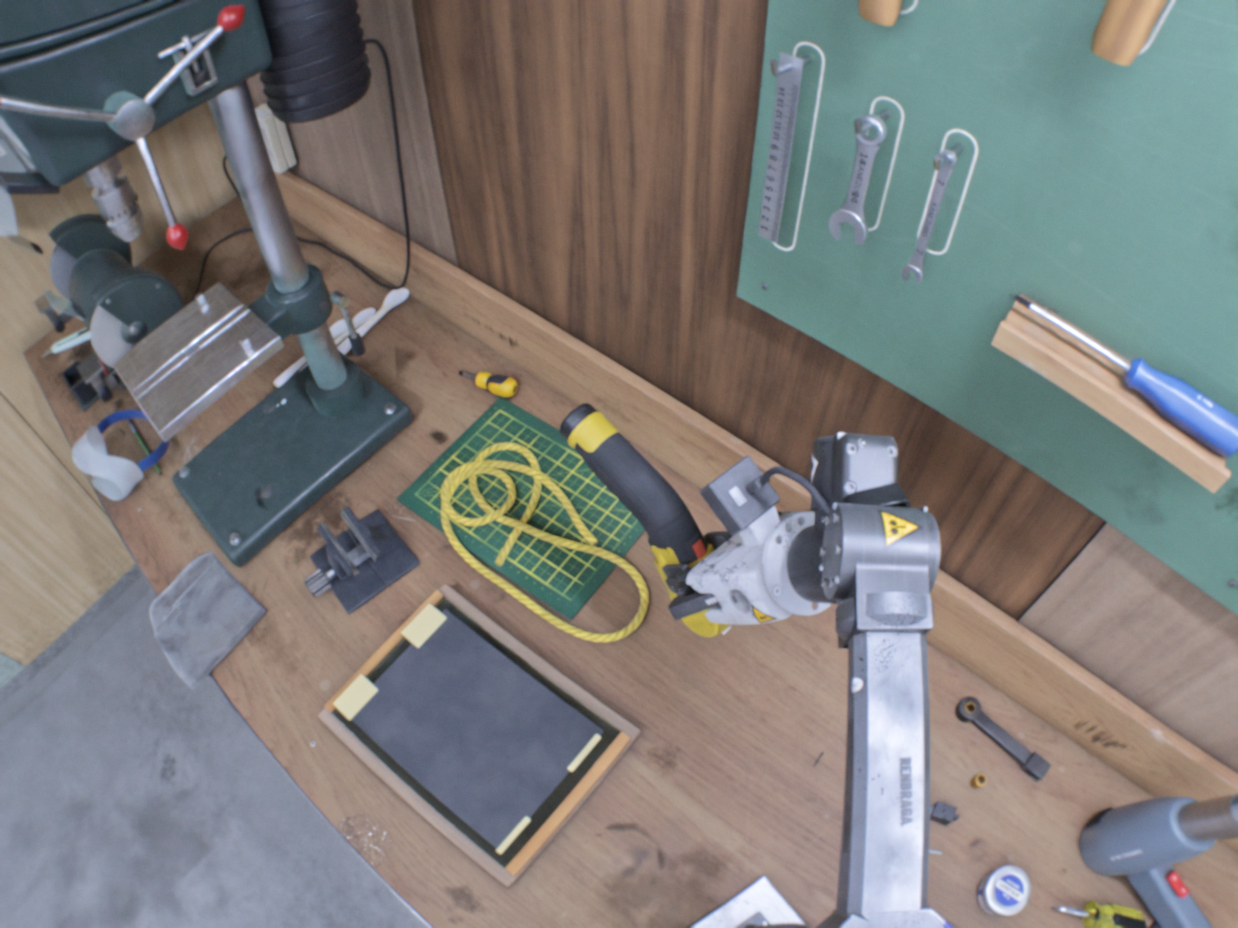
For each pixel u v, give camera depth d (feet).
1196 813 1.776
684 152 2.185
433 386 3.669
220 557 3.090
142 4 1.574
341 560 2.864
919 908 0.988
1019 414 1.892
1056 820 2.360
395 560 3.074
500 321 3.548
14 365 4.020
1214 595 1.694
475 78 2.569
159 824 4.825
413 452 3.431
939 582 2.577
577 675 2.806
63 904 4.405
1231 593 1.645
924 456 2.333
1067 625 2.301
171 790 5.010
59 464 4.691
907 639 1.232
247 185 2.397
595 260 2.855
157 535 3.151
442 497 3.196
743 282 2.328
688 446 3.144
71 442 3.499
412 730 2.569
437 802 2.444
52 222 3.781
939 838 2.374
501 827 2.367
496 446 3.393
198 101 1.931
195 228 4.643
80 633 5.553
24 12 1.401
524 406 3.586
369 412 3.427
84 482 4.975
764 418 2.792
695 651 2.860
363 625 2.917
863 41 1.493
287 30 2.051
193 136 4.316
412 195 3.461
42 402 4.335
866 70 1.545
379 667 2.748
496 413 3.545
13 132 1.577
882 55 1.488
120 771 5.055
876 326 2.070
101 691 5.472
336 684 2.762
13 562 4.662
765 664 2.823
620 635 2.872
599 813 2.490
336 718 2.588
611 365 3.200
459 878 2.333
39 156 1.625
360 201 3.890
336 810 2.459
